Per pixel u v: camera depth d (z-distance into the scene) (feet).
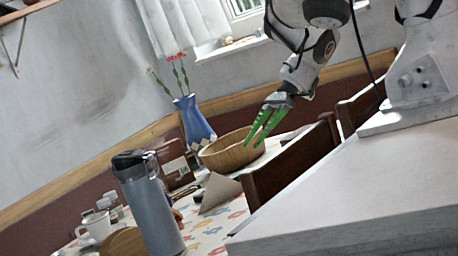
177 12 11.665
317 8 6.722
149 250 7.000
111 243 7.252
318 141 7.290
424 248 4.393
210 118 12.294
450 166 4.707
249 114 11.937
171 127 12.518
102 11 12.161
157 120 12.516
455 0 5.907
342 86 11.074
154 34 11.869
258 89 11.823
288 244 4.733
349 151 5.814
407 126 5.817
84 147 11.508
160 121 12.391
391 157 5.304
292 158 6.995
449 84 5.863
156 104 12.560
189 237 7.539
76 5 11.851
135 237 7.353
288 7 7.131
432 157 4.984
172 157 9.423
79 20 11.841
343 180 5.238
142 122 12.308
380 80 8.088
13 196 10.599
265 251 4.827
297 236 4.686
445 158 4.873
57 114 11.297
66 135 11.337
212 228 7.532
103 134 11.774
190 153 9.968
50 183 10.894
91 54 11.882
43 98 11.186
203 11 11.405
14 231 10.290
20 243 10.317
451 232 4.256
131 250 7.330
